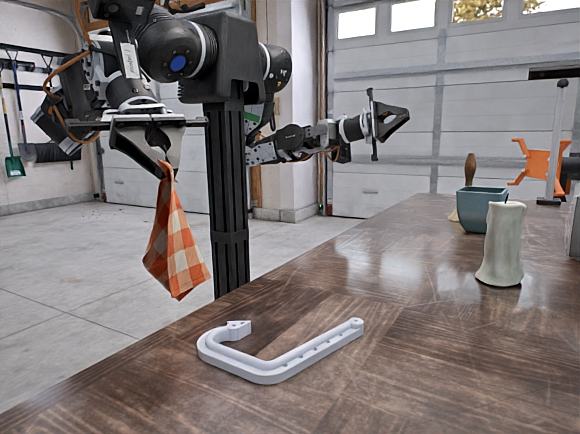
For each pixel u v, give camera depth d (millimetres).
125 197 5809
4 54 5013
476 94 3837
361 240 782
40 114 638
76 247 3669
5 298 2530
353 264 641
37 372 1732
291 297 516
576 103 3461
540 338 405
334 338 396
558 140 1102
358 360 372
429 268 617
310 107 4620
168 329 436
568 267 612
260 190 4667
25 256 3413
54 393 329
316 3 4511
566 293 515
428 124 4108
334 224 4445
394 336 414
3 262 3257
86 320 2217
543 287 536
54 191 5731
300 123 4451
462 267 620
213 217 868
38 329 2119
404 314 464
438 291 529
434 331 423
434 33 3915
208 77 746
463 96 3897
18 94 5118
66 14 5372
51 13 5456
